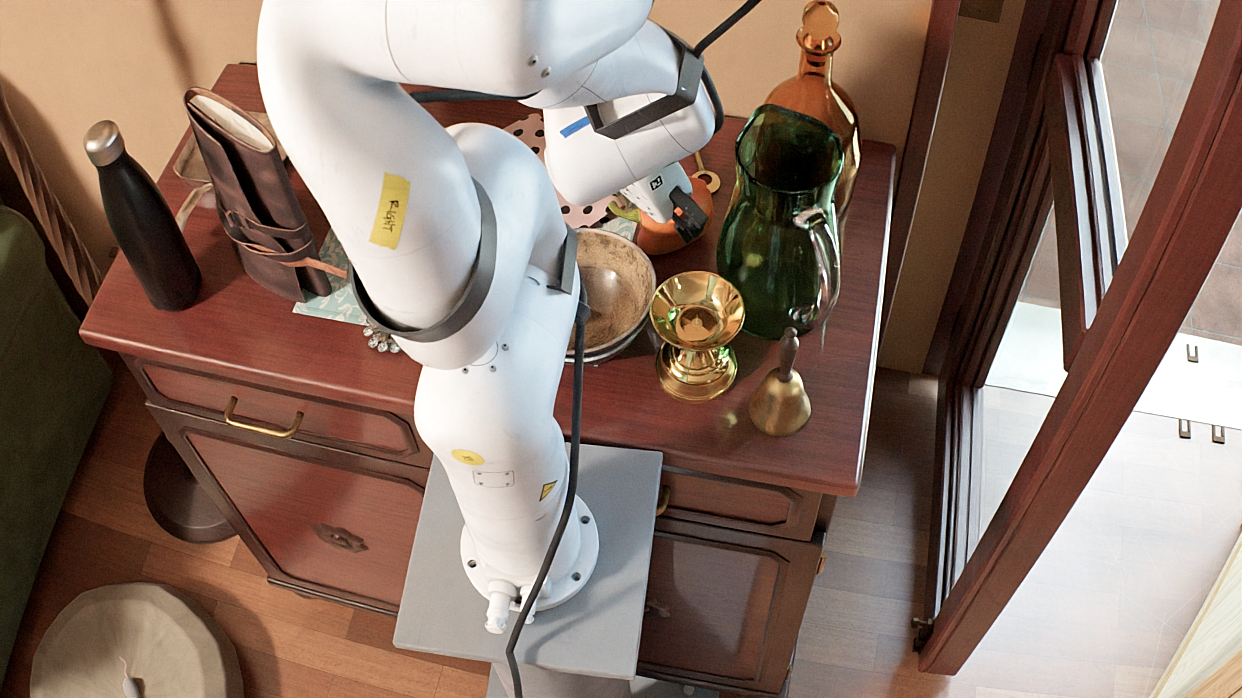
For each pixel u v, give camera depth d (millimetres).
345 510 1440
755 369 1124
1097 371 1013
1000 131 1572
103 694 1713
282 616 1878
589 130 874
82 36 1449
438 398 738
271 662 1829
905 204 1376
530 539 887
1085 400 1055
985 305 1753
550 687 1118
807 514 1151
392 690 1802
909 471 1999
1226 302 2179
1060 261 1208
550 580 964
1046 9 1371
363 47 549
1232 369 2081
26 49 1494
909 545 1918
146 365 1237
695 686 1701
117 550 1948
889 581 1883
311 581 1741
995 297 1716
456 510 1029
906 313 1974
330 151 563
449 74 545
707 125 869
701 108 845
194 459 1442
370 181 573
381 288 635
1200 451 1985
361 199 576
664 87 799
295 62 552
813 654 1817
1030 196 1518
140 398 2139
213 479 1472
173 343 1167
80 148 1685
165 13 1383
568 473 887
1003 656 1792
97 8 1394
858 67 1228
